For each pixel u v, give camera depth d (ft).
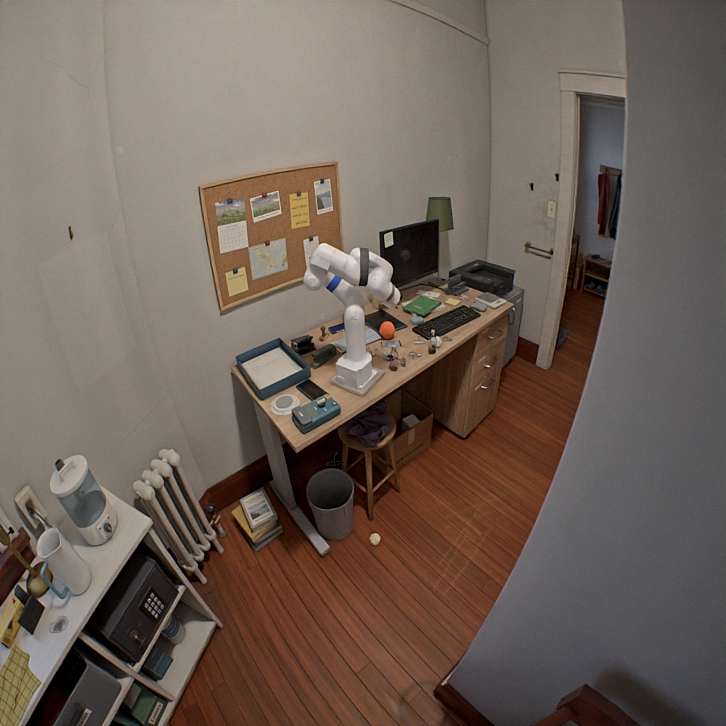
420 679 3.431
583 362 8.927
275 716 3.078
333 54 4.435
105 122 2.832
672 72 0.443
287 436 3.850
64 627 1.756
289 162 4.744
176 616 3.921
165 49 2.936
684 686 0.676
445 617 4.116
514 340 8.733
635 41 0.489
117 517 2.826
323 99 4.671
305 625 4.186
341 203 5.621
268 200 4.711
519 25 5.615
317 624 4.198
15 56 1.361
